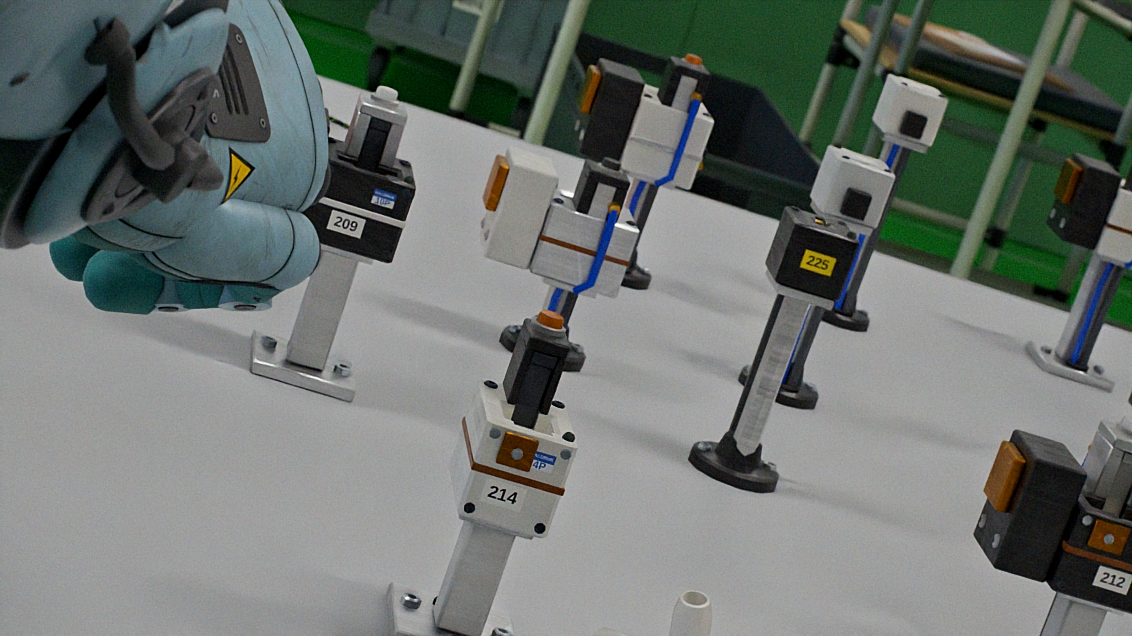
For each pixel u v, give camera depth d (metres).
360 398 1.232
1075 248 5.697
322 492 1.105
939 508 1.373
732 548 1.209
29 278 1.235
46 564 0.951
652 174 1.560
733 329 1.570
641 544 1.175
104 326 1.208
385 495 1.126
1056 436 1.587
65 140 0.640
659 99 1.558
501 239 1.358
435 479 1.165
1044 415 1.624
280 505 1.077
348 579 1.029
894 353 1.644
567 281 1.364
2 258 1.249
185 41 0.647
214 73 0.679
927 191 7.303
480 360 1.348
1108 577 1.121
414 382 1.280
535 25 6.348
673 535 1.199
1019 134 4.533
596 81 1.554
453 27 6.363
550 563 1.116
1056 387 1.701
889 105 1.635
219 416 1.149
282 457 1.128
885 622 1.185
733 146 5.360
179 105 0.657
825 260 1.274
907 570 1.263
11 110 0.599
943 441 1.494
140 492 1.041
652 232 1.730
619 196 1.356
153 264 0.800
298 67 0.853
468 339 1.375
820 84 6.006
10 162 0.636
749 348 1.542
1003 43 7.217
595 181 1.353
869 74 5.476
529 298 1.486
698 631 0.992
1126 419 1.145
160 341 1.214
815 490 1.331
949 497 1.397
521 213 1.355
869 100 7.224
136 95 0.619
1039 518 1.118
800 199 4.578
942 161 7.285
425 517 1.118
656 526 1.203
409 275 1.449
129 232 0.776
